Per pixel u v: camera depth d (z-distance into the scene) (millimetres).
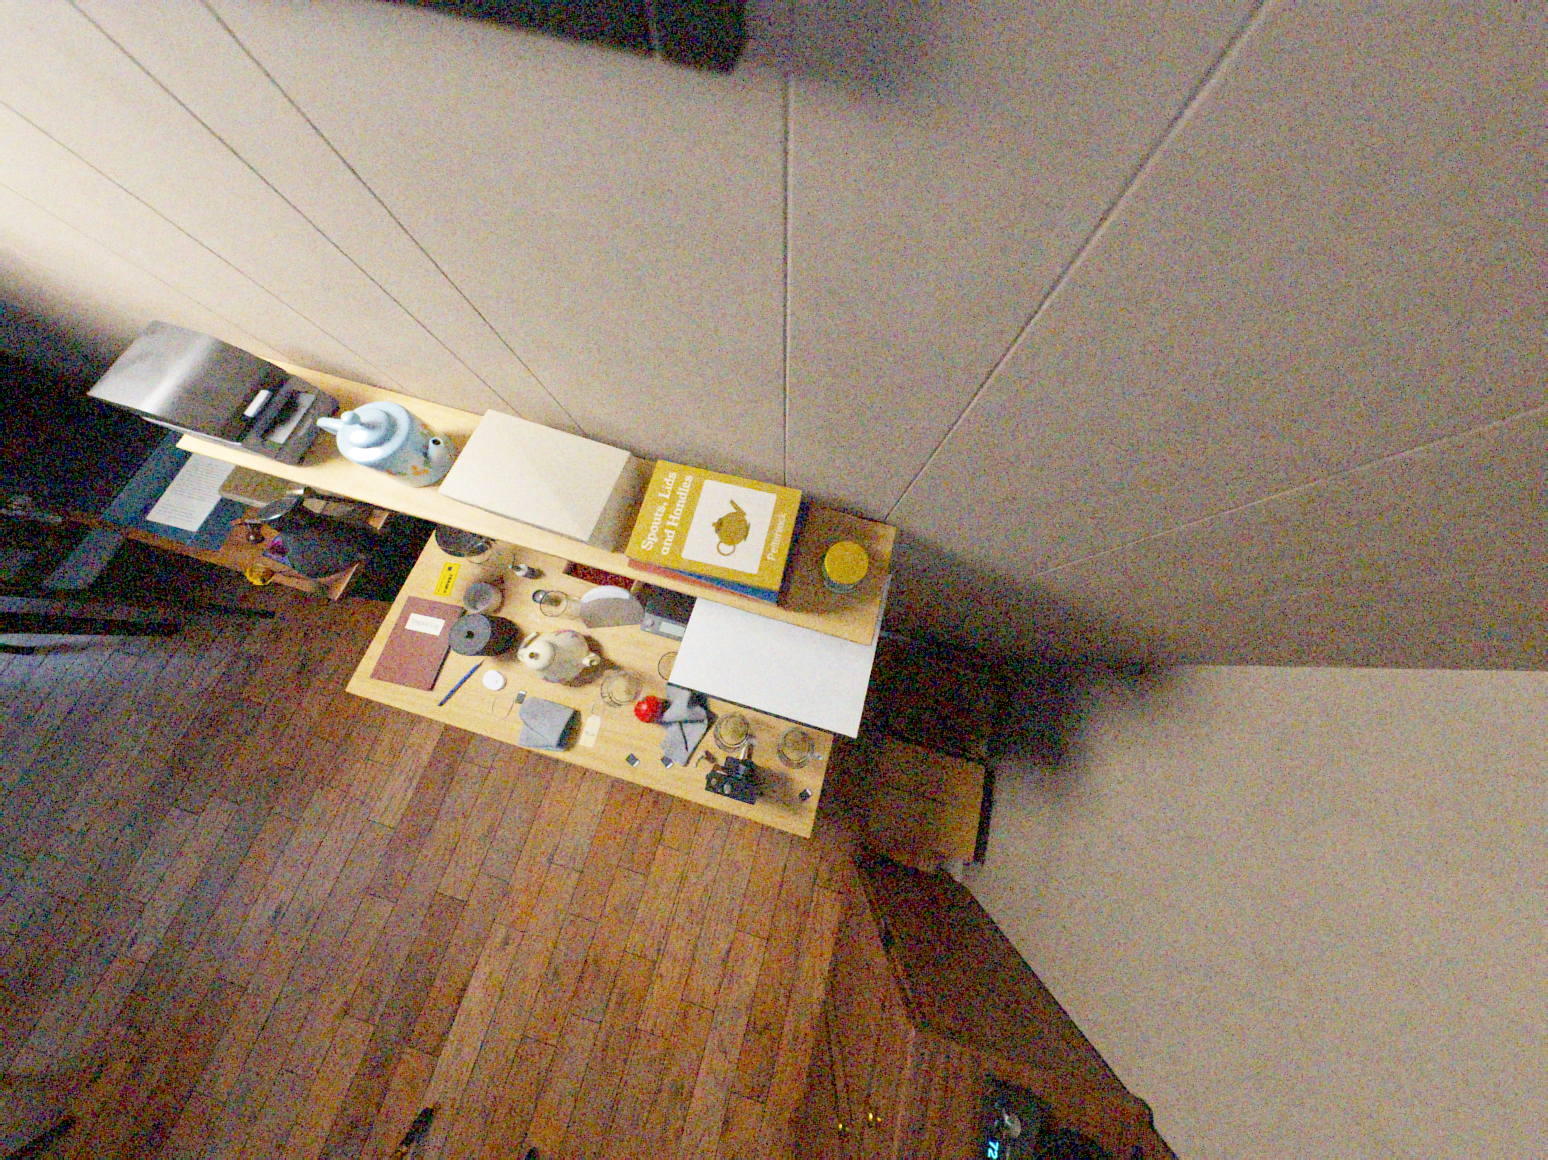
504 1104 1330
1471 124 129
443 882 1493
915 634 1527
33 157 337
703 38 142
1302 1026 558
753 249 237
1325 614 469
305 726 1626
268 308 477
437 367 501
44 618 1406
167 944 1427
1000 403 298
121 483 1047
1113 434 296
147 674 1668
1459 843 477
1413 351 193
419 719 1642
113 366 477
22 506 1270
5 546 1134
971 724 1450
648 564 518
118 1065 1338
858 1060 945
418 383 565
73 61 244
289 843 1517
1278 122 139
